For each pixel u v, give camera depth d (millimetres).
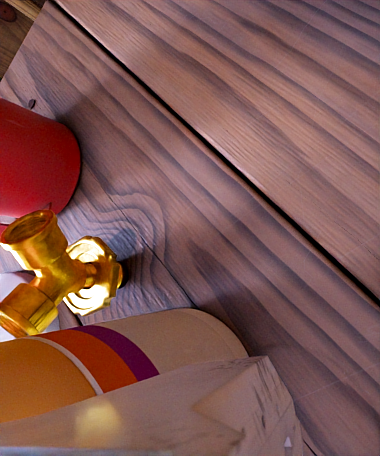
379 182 158
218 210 199
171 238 214
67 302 210
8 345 103
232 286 190
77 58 278
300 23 185
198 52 217
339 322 161
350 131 167
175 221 214
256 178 189
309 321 168
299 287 172
